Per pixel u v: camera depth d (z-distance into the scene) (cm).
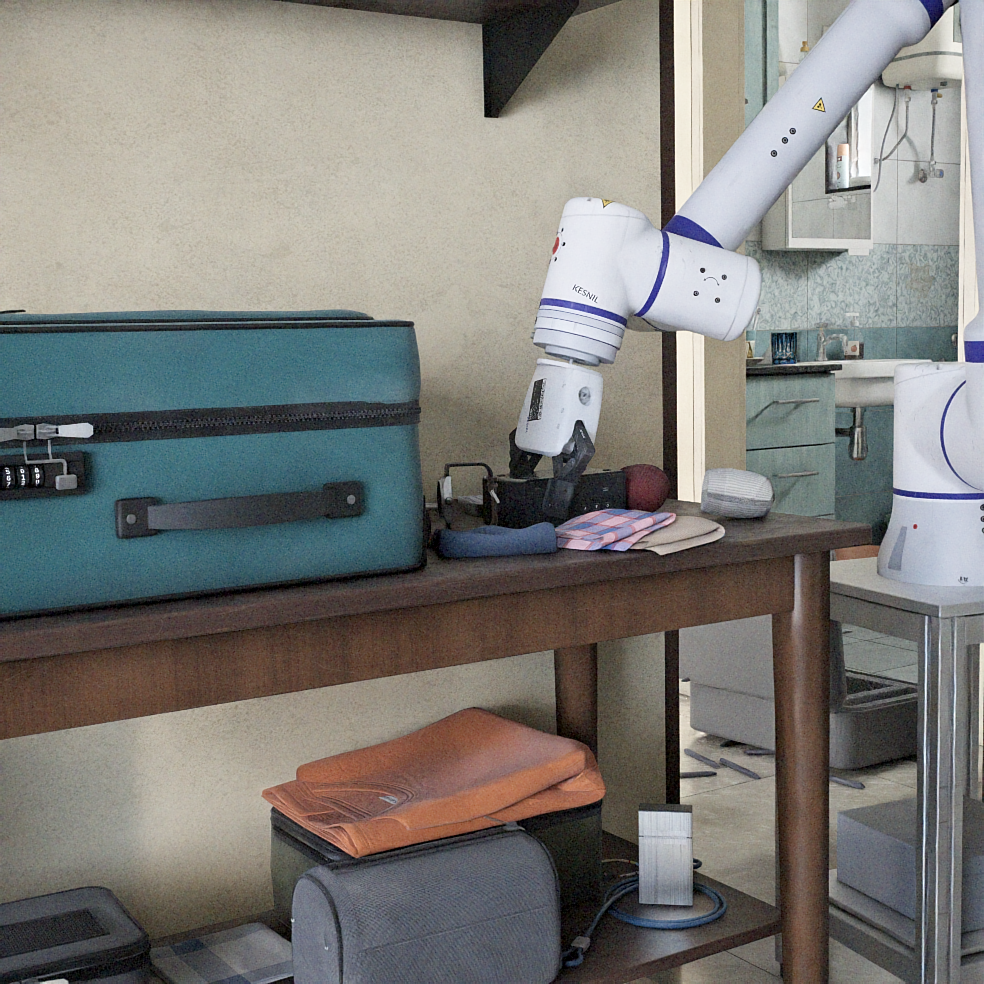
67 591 116.2
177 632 116.7
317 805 168.5
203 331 120.8
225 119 175.1
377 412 129.9
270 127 178.3
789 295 505.0
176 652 121.4
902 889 195.5
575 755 168.6
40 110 163.3
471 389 196.9
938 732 177.4
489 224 196.4
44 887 170.5
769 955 219.5
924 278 541.0
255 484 124.0
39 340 113.5
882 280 529.1
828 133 179.5
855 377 472.3
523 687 205.4
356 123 184.5
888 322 532.5
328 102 182.2
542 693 207.3
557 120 201.0
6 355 112.1
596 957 158.9
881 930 193.9
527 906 149.1
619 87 206.3
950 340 551.4
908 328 538.5
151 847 177.3
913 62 500.5
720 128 359.5
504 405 200.0
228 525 120.0
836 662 298.1
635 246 160.2
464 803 160.6
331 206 183.6
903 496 194.3
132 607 119.1
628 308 162.4
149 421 118.6
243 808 183.5
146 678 120.1
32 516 114.1
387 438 130.8
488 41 193.8
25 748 168.0
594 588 144.5
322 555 128.2
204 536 121.8
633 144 208.4
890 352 534.3
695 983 210.6
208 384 121.0
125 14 167.6
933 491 190.4
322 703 188.4
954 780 178.9
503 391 199.7
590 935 164.7
